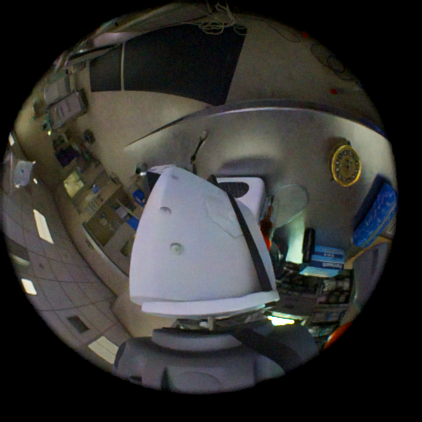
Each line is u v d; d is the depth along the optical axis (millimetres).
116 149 2551
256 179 266
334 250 231
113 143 2423
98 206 3615
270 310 691
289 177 227
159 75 841
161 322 1326
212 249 54
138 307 1574
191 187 88
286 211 291
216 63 588
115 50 529
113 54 592
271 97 631
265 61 415
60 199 3272
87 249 2770
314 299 569
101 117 1895
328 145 127
